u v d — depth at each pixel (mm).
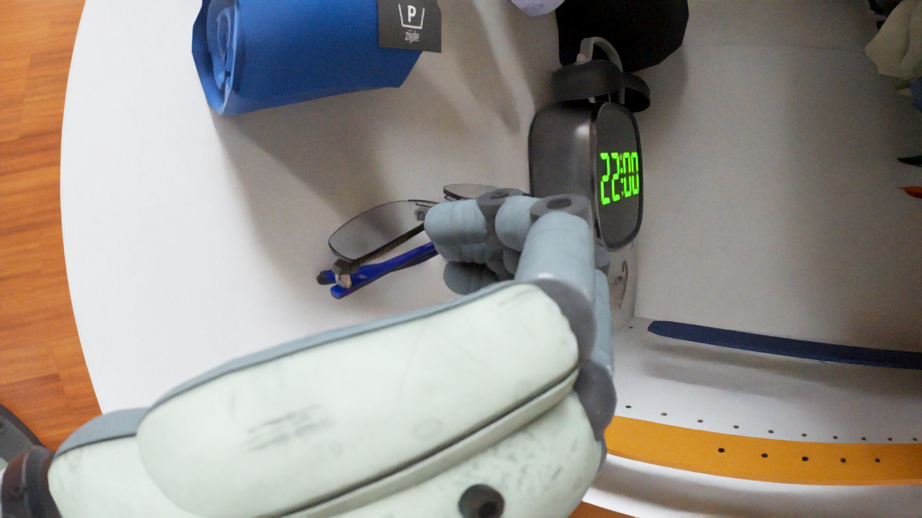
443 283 240
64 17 391
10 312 380
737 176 419
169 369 125
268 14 94
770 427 230
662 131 475
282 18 97
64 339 489
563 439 59
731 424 250
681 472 212
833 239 339
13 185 380
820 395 245
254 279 154
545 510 58
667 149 475
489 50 257
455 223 109
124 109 104
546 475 56
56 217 475
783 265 390
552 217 85
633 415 293
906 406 161
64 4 378
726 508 166
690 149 455
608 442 185
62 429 452
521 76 287
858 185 305
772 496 159
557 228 80
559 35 326
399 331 51
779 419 235
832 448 120
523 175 295
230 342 146
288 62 106
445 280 145
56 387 459
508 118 277
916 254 244
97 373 100
